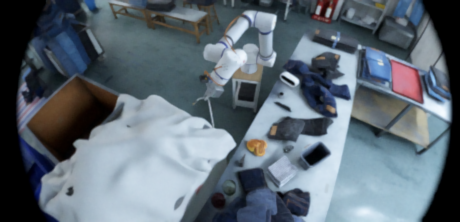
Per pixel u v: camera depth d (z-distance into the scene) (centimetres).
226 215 101.7
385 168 209.8
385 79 181.4
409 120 227.2
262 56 188.3
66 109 192.3
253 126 159.2
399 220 172.7
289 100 176.2
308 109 169.6
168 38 376.3
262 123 161.0
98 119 235.9
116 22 429.3
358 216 179.9
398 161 214.1
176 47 356.6
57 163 128.6
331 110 158.6
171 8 355.0
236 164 139.4
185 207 121.5
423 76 198.8
